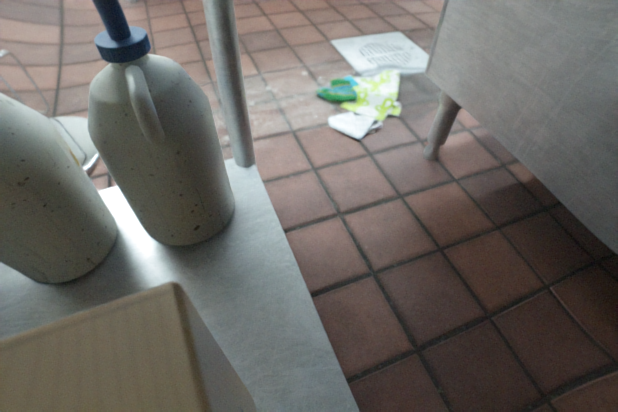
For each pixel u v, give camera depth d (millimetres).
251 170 630
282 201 744
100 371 131
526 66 488
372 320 584
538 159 517
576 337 573
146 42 340
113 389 127
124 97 342
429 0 1569
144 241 524
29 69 1048
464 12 563
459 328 582
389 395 511
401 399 508
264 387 403
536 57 469
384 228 708
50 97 964
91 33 1233
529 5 459
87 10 1351
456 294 620
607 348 565
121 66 341
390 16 1407
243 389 308
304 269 640
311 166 819
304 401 395
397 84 1030
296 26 1304
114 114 346
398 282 631
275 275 496
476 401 507
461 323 586
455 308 603
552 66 452
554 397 514
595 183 442
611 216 436
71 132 842
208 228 509
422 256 671
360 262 655
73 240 433
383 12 1431
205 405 127
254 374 412
